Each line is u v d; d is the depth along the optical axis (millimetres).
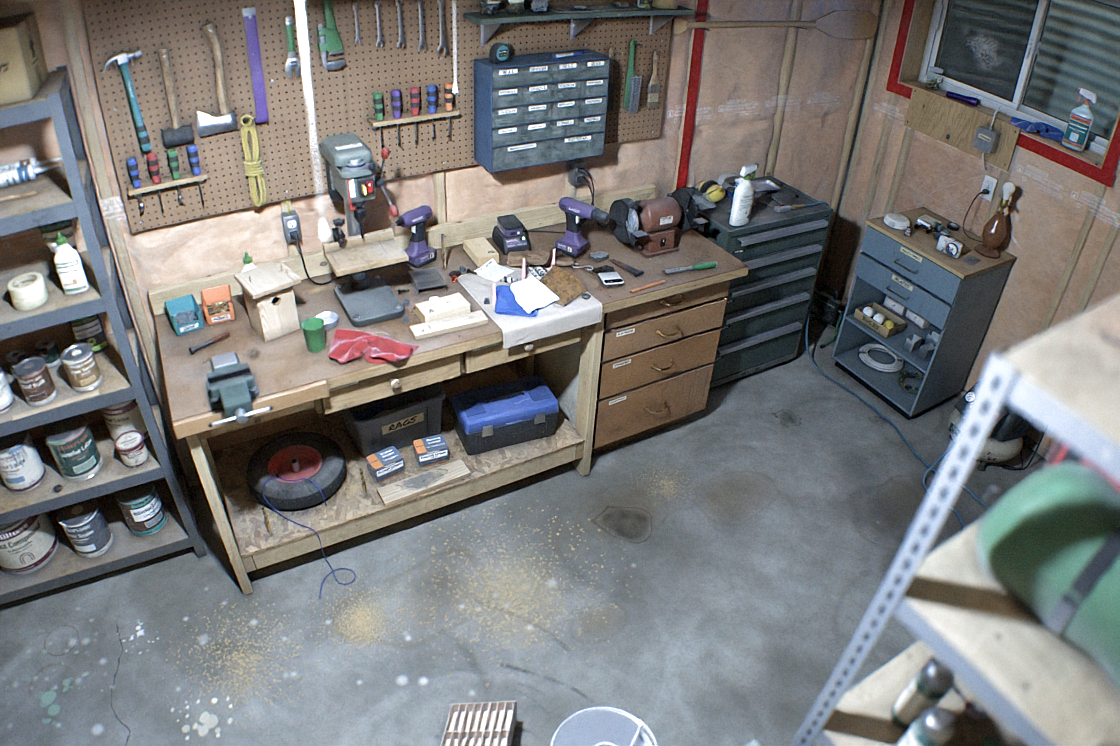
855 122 3900
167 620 2509
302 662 2423
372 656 2464
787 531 2998
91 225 1929
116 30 1987
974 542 1147
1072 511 926
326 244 2458
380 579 2739
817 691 2386
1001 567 1006
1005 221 3276
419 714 2294
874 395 3777
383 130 2621
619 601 2701
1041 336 875
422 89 2607
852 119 3882
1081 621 896
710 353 3250
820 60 3517
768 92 3486
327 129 2515
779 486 3214
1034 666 943
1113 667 865
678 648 2536
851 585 2766
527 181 3100
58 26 1938
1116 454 707
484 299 2649
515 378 3372
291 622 2554
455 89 1846
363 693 2344
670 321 3003
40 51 1821
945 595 1059
